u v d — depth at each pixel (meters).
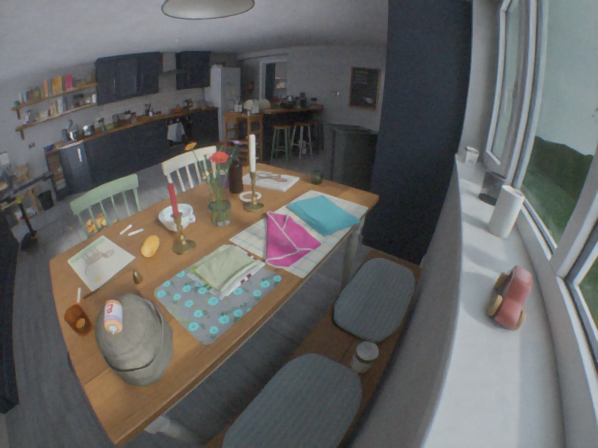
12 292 0.991
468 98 1.090
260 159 3.878
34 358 0.689
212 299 0.592
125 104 3.425
